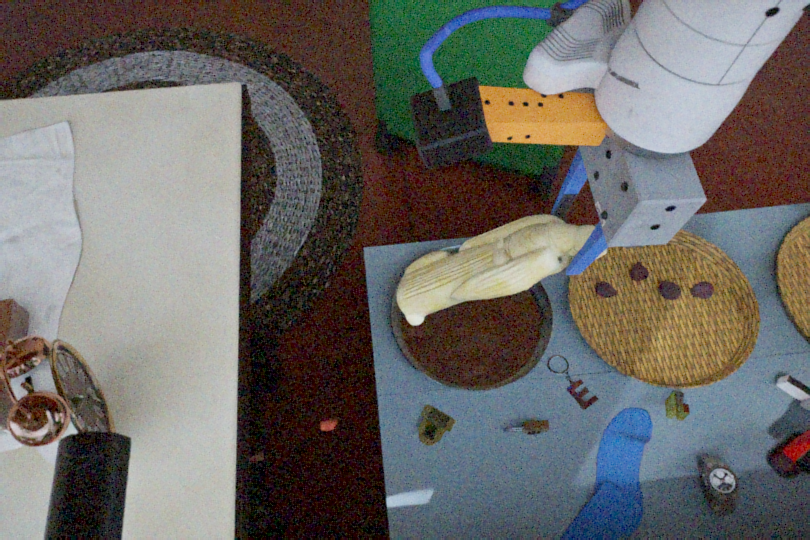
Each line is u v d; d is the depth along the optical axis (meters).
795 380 0.914
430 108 0.397
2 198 0.782
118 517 0.204
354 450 1.432
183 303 0.714
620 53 0.372
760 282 1.027
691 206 0.397
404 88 1.522
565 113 0.398
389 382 0.959
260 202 1.740
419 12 1.327
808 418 0.924
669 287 1.009
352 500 1.382
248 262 0.772
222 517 0.607
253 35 2.062
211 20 2.097
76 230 0.759
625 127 0.385
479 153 0.397
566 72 0.386
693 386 0.918
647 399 0.940
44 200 0.780
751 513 0.865
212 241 0.751
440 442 0.916
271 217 1.720
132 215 0.771
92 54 2.018
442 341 0.984
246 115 0.862
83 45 2.037
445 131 0.386
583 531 0.855
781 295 0.987
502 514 0.869
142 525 0.605
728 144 1.817
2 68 2.008
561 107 0.399
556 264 0.535
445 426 0.922
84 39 2.064
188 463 0.631
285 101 1.917
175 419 0.652
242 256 0.755
